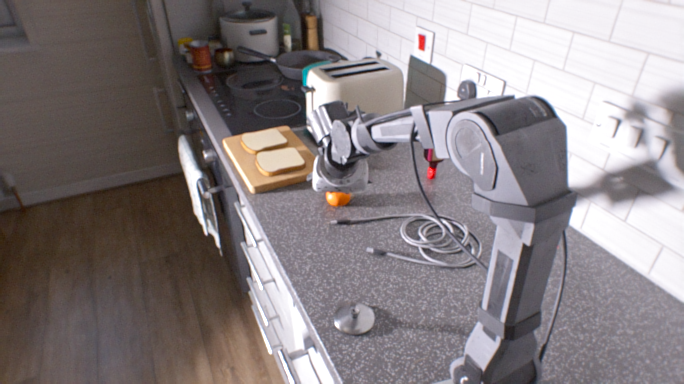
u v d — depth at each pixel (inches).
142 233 93.47
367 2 60.01
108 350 69.78
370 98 47.49
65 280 82.26
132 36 93.52
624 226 33.78
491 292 17.56
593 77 33.13
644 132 30.38
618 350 27.76
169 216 98.35
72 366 67.49
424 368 26.63
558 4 34.30
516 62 39.33
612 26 30.98
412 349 27.72
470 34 43.68
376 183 43.48
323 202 40.80
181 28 75.17
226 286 80.95
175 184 109.08
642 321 29.63
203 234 93.20
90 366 67.47
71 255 87.86
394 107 49.54
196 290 80.14
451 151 16.38
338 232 37.21
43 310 76.44
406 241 36.26
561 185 15.32
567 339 28.40
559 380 26.04
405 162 46.86
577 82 34.41
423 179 44.09
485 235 36.92
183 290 80.15
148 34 94.60
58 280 82.27
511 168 14.40
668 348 27.91
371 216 39.05
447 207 40.18
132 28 92.78
